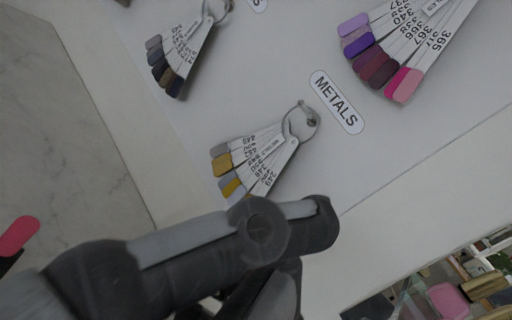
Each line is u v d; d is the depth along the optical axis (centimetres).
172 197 47.6
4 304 5.2
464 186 30.6
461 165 30.8
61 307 5.4
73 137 48.1
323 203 9.3
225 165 38.7
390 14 31.0
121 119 53.3
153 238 6.8
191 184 46.0
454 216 30.9
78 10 59.2
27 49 53.2
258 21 39.6
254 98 39.4
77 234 39.1
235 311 7.4
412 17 29.8
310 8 36.5
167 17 46.7
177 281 6.5
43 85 50.6
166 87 42.9
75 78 57.0
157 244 6.7
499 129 29.6
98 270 5.9
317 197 9.6
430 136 30.3
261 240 7.7
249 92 39.8
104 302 5.8
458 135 29.4
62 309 5.4
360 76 31.3
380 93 32.5
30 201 37.7
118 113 53.7
